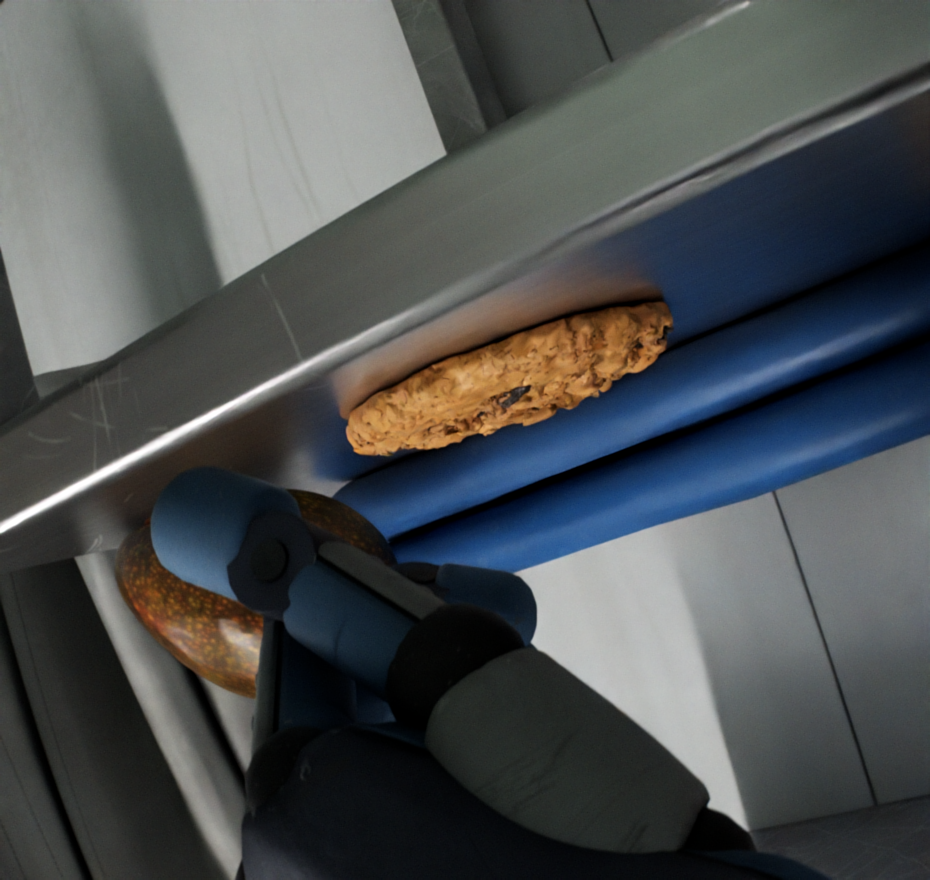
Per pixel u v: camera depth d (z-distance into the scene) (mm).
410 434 300
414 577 188
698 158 197
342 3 854
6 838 636
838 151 202
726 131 194
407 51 826
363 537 379
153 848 756
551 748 127
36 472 303
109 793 744
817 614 703
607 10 739
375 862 125
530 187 215
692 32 195
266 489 162
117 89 996
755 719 730
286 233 902
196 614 357
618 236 213
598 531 427
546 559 445
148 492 330
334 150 870
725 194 207
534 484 460
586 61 752
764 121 190
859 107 182
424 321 234
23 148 1076
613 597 778
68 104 1034
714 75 194
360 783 130
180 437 273
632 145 203
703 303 333
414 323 234
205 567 159
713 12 194
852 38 180
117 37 992
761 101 190
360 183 860
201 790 729
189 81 947
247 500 159
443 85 742
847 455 374
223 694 769
